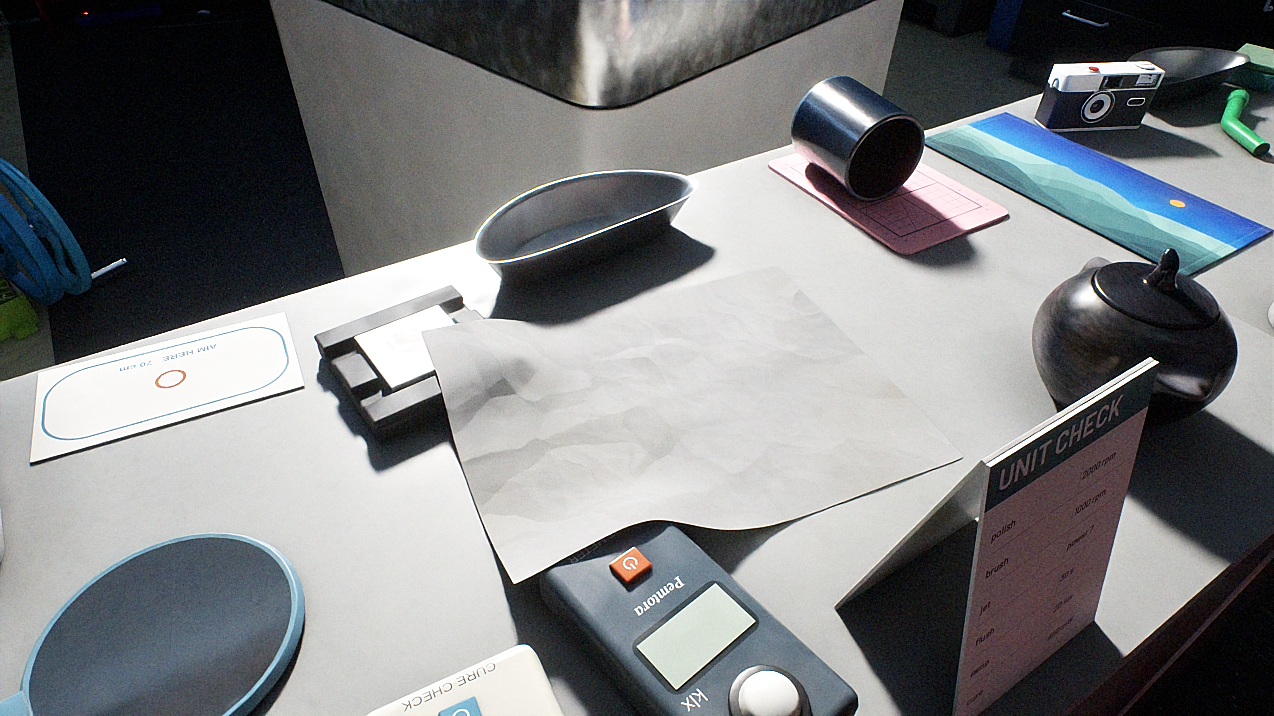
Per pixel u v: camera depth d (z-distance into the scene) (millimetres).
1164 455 472
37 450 451
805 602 390
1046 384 494
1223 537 427
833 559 410
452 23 914
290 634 362
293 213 2324
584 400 493
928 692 357
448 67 962
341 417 479
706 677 332
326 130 1274
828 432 478
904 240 642
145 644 357
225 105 2881
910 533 318
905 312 573
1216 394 445
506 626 377
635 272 603
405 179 1174
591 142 862
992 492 277
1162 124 881
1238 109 876
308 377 505
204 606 372
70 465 445
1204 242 688
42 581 389
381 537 414
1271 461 470
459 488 440
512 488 439
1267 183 780
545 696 328
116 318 1933
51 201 2342
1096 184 765
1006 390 512
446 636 372
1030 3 3060
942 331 557
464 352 495
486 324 521
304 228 2263
